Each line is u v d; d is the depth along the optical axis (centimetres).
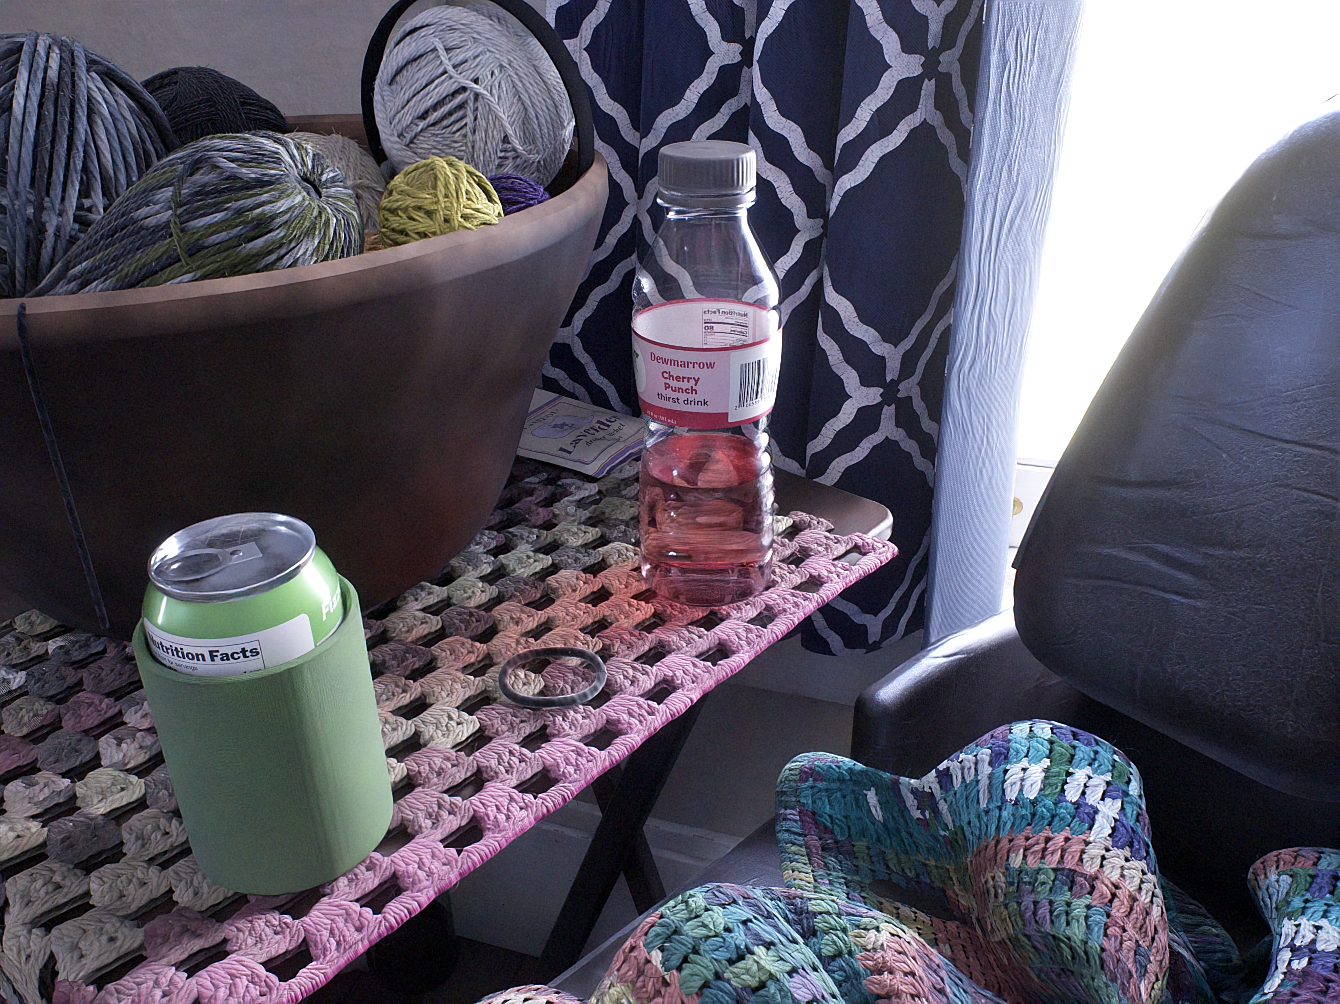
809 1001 32.9
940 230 68.8
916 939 41.3
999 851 42.3
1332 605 42.2
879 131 63.8
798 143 65.9
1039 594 51.5
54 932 39.6
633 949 32.9
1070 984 38.7
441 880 42.2
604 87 71.1
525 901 124.6
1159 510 45.9
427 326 44.2
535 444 74.0
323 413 44.2
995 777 43.4
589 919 93.2
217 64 91.4
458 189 44.0
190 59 91.9
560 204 48.5
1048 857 40.5
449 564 62.1
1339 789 45.7
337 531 49.8
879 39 61.5
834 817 49.9
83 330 38.1
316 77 89.2
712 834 112.9
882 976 37.2
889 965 37.4
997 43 60.0
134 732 49.7
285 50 88.9
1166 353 45.3
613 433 74.7
